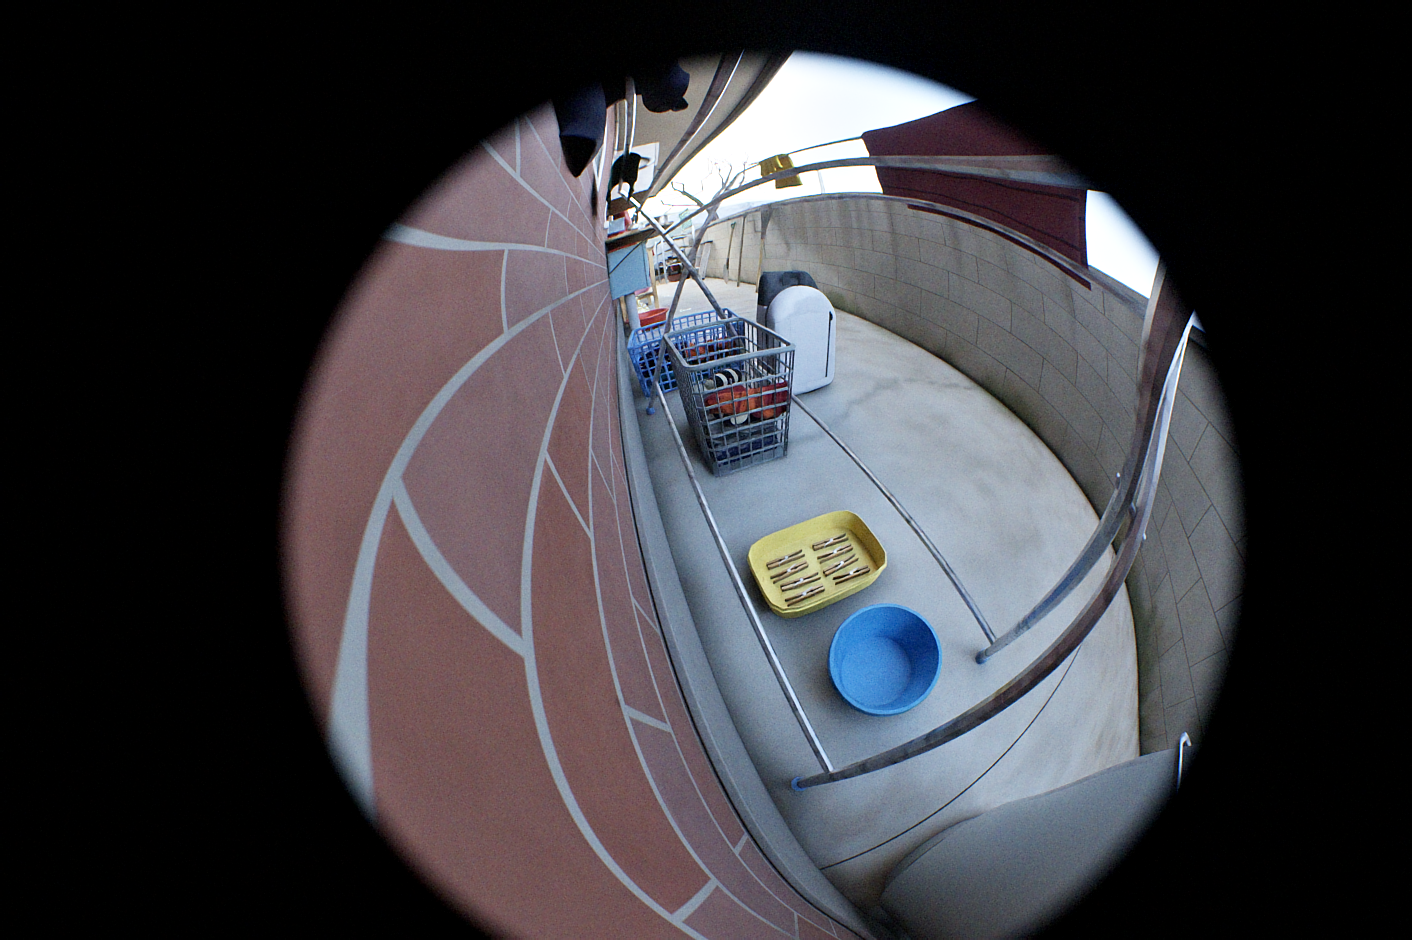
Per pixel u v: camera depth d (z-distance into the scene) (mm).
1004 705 139
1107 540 87
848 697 414
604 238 672
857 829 320
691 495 771
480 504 62
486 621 52
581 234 191
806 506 729
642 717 138
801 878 134
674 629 302
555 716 65
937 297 1065
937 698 454
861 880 215
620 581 215
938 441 865
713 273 3728
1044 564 580
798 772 408
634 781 86
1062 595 167
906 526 681
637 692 150
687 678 267
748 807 193
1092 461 612
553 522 123
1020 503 706
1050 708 354
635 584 263
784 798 379
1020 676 135
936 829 271
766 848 160
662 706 183
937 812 302
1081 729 232
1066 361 516
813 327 835
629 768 90
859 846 291
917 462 807
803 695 490
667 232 473
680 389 812
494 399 73
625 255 884
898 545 653
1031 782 234
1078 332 289
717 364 565
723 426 694
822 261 1678
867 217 959
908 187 99
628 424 555
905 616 494
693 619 584
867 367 1180
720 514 730
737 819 178
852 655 521
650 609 288
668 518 732
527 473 103
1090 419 531
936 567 614
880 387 1067
